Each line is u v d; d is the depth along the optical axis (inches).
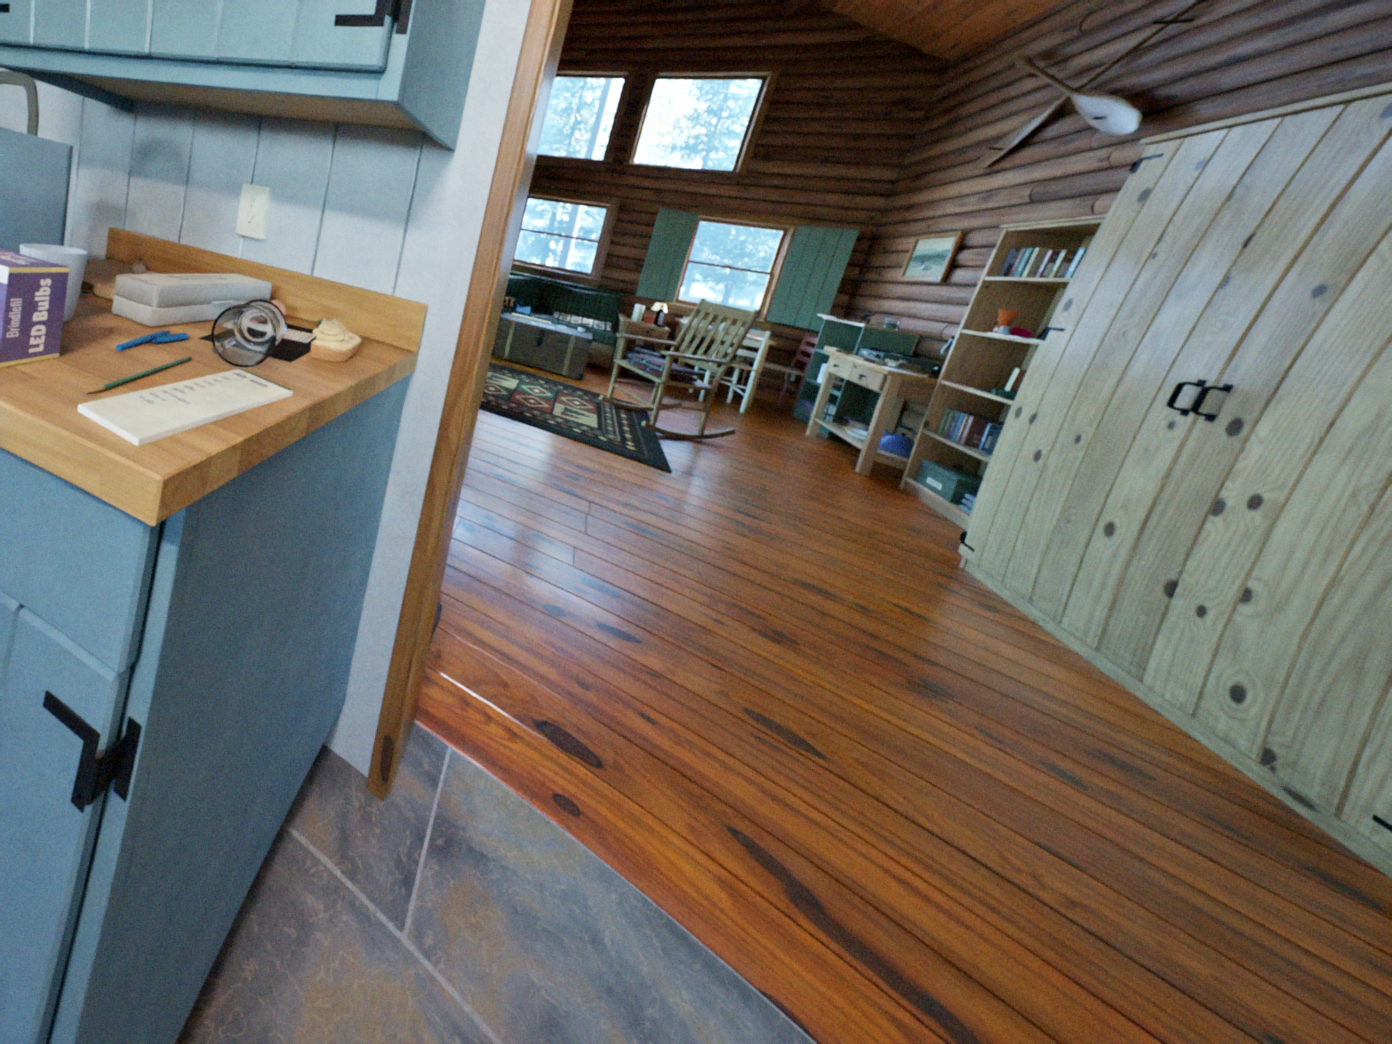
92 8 33.36
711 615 70.79
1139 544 80.99
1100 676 82.45
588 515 89.98
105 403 19.36
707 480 118.12
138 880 20.89
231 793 26.64
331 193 41.37
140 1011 23.66
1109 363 88.82
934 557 106.00
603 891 39.46
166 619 18.17
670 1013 35.53
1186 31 132.92
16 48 37.97
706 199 232.36
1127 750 69.60
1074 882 51.96
